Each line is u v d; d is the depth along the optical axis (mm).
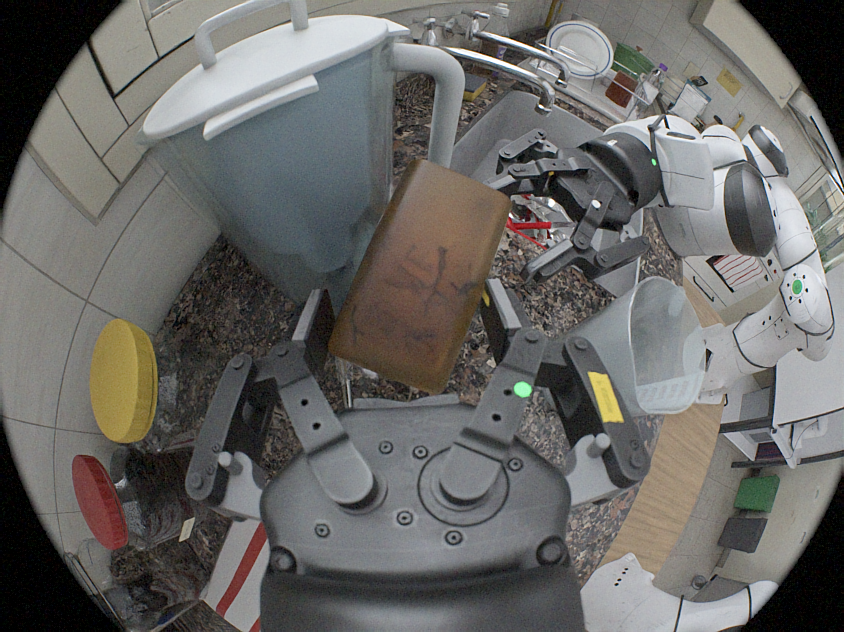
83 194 65
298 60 62
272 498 55
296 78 63
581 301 326
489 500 58
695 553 813
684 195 162
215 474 56
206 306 261
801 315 120
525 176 184
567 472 73
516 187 196
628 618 148
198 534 189
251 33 113
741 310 1037
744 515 791
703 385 381
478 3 333
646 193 171
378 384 278
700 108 524
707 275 1094
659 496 345
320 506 55
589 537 232
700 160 125
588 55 439
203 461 58
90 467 67
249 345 277
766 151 150
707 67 453
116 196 103
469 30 329
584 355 92
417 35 306
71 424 84
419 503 58
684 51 486
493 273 326
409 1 215
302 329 106
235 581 171
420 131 401
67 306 81
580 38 403
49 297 57
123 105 59
